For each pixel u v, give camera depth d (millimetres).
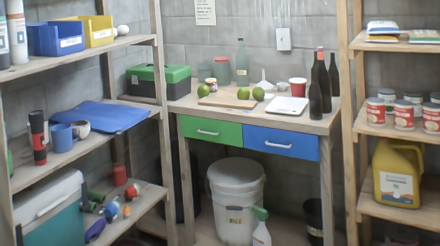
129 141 2305
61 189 1513
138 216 1825
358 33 1996
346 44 1651
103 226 1721
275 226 2241
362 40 1732
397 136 1581
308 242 2092
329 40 2118
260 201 2123
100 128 1708
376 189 1717
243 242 2080
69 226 1548
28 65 1421
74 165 2017
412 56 1915
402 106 1598
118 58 2325
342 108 1684
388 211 1657
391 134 1592
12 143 1671
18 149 1605
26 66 1406
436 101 1665
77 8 2062
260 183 2121
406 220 1593
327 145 1680
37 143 1436
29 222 1396
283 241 2113
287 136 1754
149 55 2574
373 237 2090
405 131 1599
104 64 2204
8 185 308
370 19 1999
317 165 2217
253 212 2014
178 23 2638
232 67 2450
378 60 1998
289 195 2326
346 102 1673
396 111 1620
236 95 2154
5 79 1279
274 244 2096
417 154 1674
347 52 1652
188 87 2243
